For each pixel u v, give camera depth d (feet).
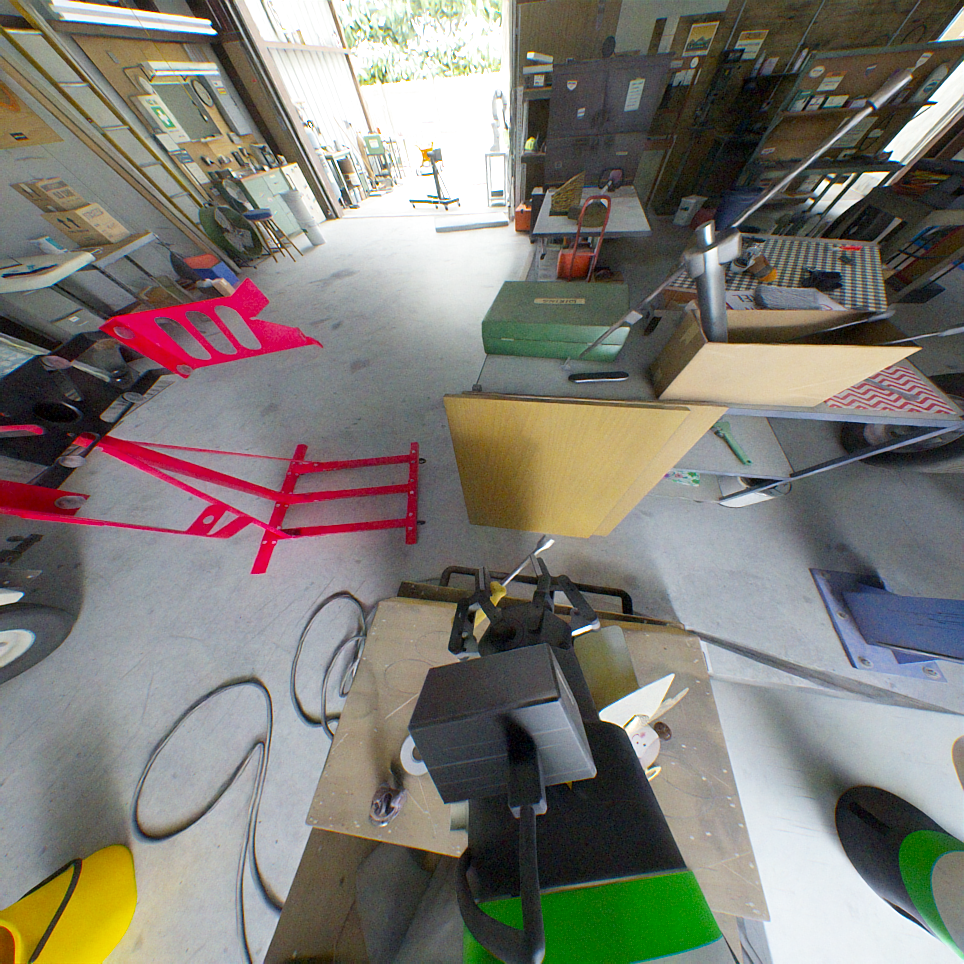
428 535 5.019
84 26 9.077
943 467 4.245
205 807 3.220
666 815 0.891
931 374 6.700
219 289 11.197
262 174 13.925
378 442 6.420
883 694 1.772
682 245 12.309
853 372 1.908
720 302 1.759
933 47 7.032
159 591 4.703
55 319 8.622
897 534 4.568
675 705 1.043
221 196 13.770
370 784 0.969
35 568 5.074
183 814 3.197
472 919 0.267
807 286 4.647
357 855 1.007
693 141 12.913
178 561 4.998
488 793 0.345
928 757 1.428
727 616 4.031
